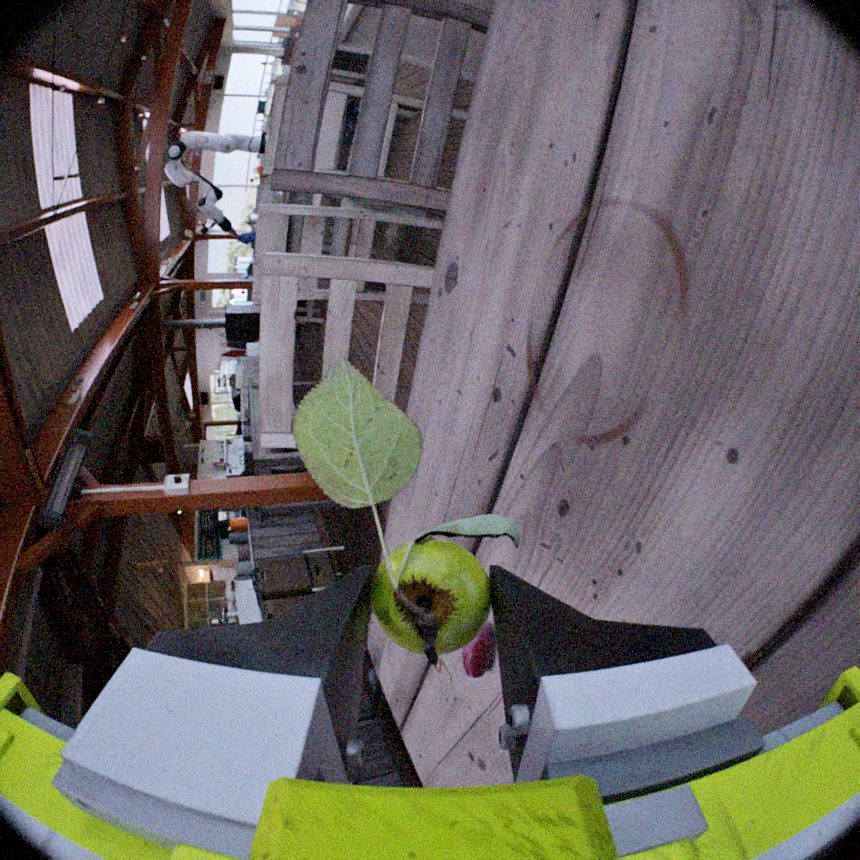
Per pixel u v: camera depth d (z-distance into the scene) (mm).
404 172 2388
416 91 2160
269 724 50
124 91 2991
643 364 180
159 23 2629
